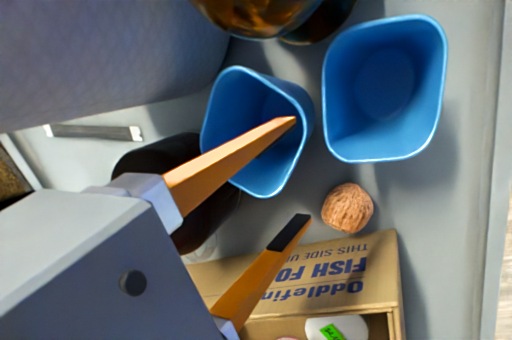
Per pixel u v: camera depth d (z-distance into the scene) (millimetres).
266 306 269
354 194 280
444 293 350
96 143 341
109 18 148
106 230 67
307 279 287
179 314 88
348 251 308
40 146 359
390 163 287
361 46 208
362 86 256
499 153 254
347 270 279
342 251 312
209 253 392
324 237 344
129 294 72
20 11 113
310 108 240
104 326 71
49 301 60
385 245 296
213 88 197
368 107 263
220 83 198
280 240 163
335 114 212
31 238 70
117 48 160
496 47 225
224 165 112
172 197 96
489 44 227
